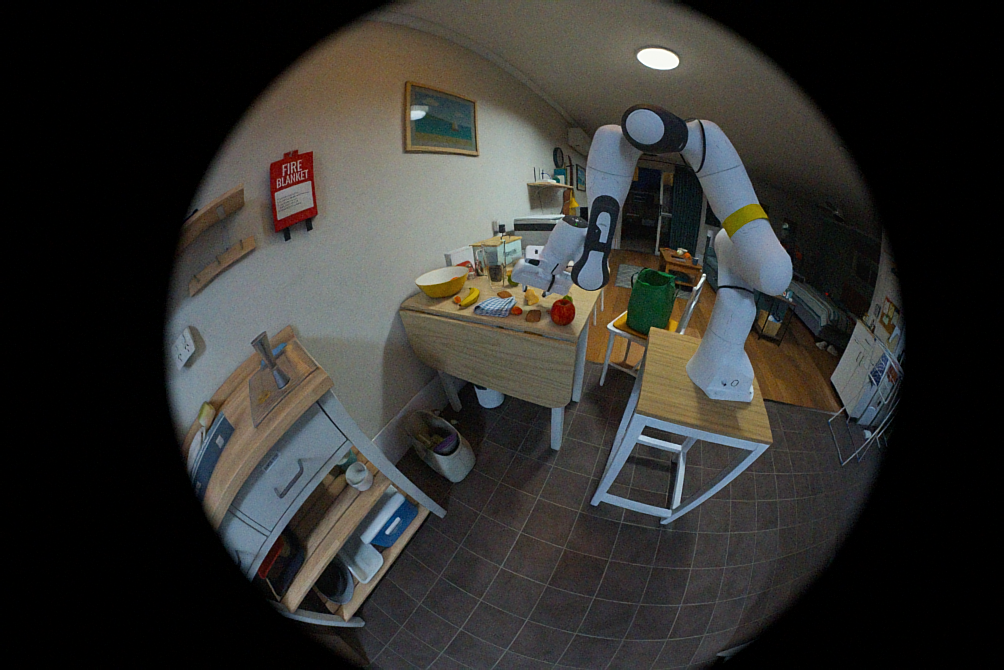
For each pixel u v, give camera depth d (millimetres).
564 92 1370
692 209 3650
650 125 224
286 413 248
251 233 252
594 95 1376
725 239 360
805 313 1883
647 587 483
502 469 1047
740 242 283
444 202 1020
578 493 922
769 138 790
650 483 909
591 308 792
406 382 1072
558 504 884
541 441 1182
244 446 152
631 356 1738
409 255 931
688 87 744
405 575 533
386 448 962
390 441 987
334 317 656
